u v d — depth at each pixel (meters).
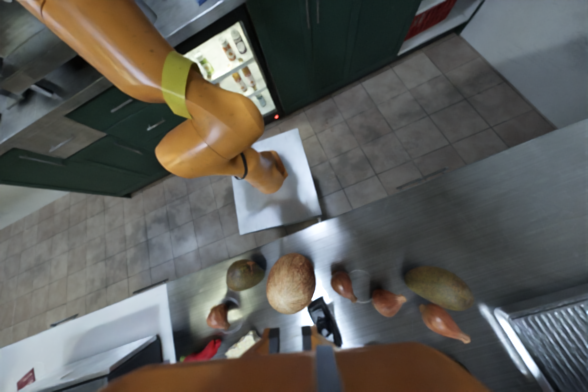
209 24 0.712
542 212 0.289
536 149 0.310
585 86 0.884
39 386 0.352
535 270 0.275
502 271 0.284
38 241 1.949
